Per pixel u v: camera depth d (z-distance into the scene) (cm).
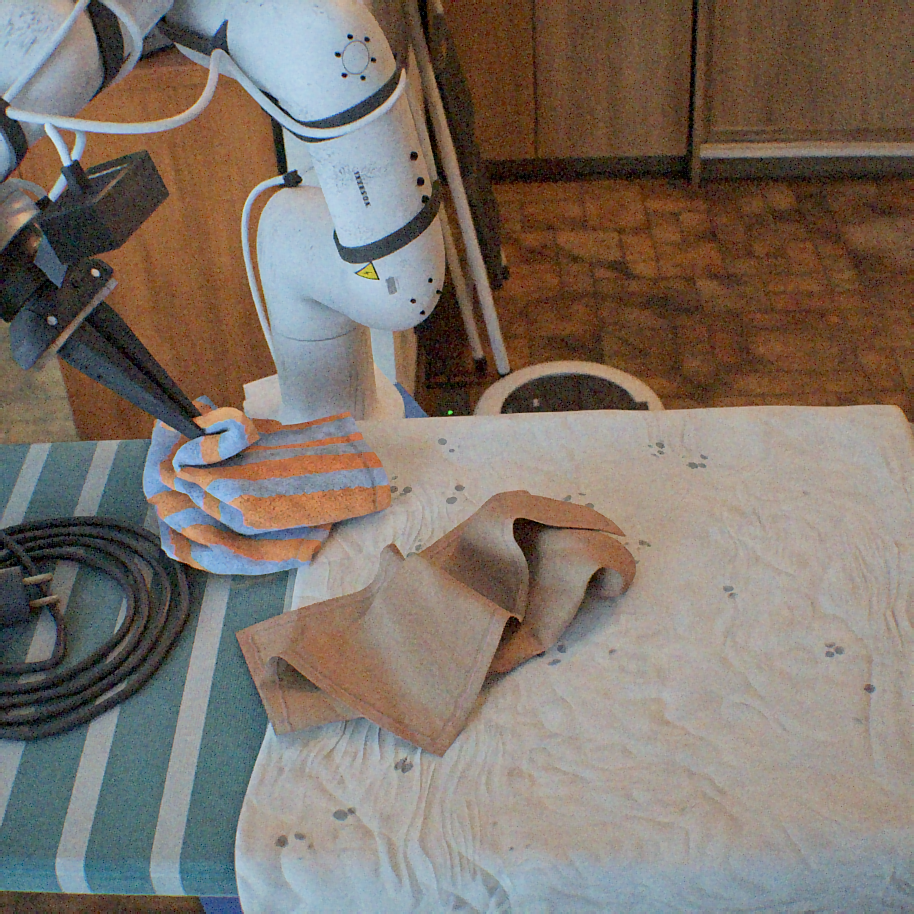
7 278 78.2
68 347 80.6
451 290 277.2
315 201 100.2
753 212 298.2
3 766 70.3
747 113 302.4
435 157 314.7
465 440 90.2
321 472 84.4
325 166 85.7
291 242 99.4
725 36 290.9
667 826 65.1
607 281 277.3
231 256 192.4
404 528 84.0
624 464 87.9
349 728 71.4
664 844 64.2
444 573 75.5
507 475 87.6
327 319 104.5
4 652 77.1
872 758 67.8
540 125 301.3
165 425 85.5
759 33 290.3
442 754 69.6
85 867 65.2
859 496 84.2
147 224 189.1
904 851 63.1
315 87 81.7
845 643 74.4
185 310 198.0
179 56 176.6
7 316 79.7
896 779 66.6
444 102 220.8
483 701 72.5
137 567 81.7
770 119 303.2
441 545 82.4
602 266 282.1
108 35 78.4
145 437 212.7
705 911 64.7
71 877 65.4
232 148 181.8
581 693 72.7
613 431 90.1
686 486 85.8
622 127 301.3
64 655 76.3
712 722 70.5
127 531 85.2
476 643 72.5
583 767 68.6
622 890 64.0
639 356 255.4
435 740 70.2
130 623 78.1
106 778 69.5
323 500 82.9
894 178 309.4
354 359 107.6
